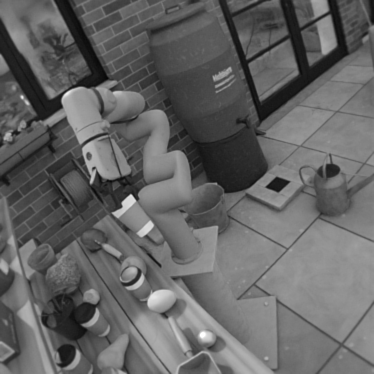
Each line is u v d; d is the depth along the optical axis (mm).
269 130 3004
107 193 721
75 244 1258
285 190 2214
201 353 657
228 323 1359
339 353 1270
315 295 1555
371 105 2680
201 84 1982
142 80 2329
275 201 2168
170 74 1984
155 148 1115
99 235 1218
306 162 2425
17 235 2105
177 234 1082
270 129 3012
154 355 745
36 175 2081
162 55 1939
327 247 1756
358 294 1454
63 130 2106
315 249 1781
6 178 1967
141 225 755
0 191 1964
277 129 2964
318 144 2544
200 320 782
